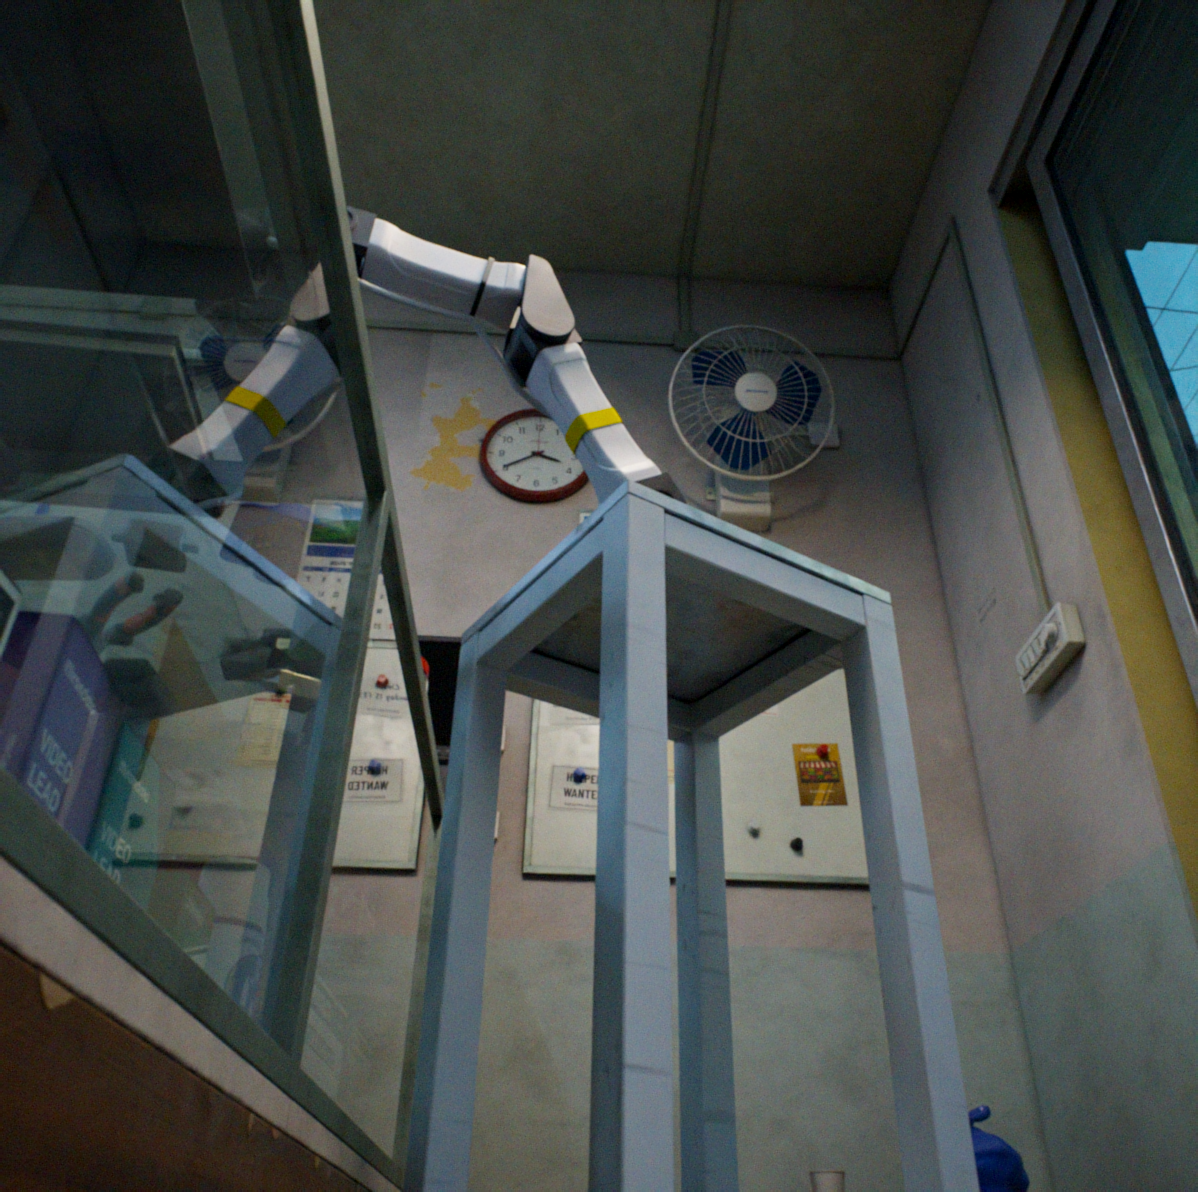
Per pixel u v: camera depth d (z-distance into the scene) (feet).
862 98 9.086
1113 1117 5.838
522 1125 6.468
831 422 8.822
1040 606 6.943
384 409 9.483
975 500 8.238
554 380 3.970
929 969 2.856
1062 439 6.930
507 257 10.522
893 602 8.735
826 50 8.742
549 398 4.015
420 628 8.297
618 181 9.791
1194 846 5.452
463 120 9.303
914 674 8.378
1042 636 6.584
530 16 8.542
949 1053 2.758
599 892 2.513
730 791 7.688
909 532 9.140
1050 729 6.808
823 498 9.277
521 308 4.010
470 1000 3.076
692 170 9.686
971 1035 6.930
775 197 9.911
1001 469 7.773
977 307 8.385
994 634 7.756
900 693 3.336
